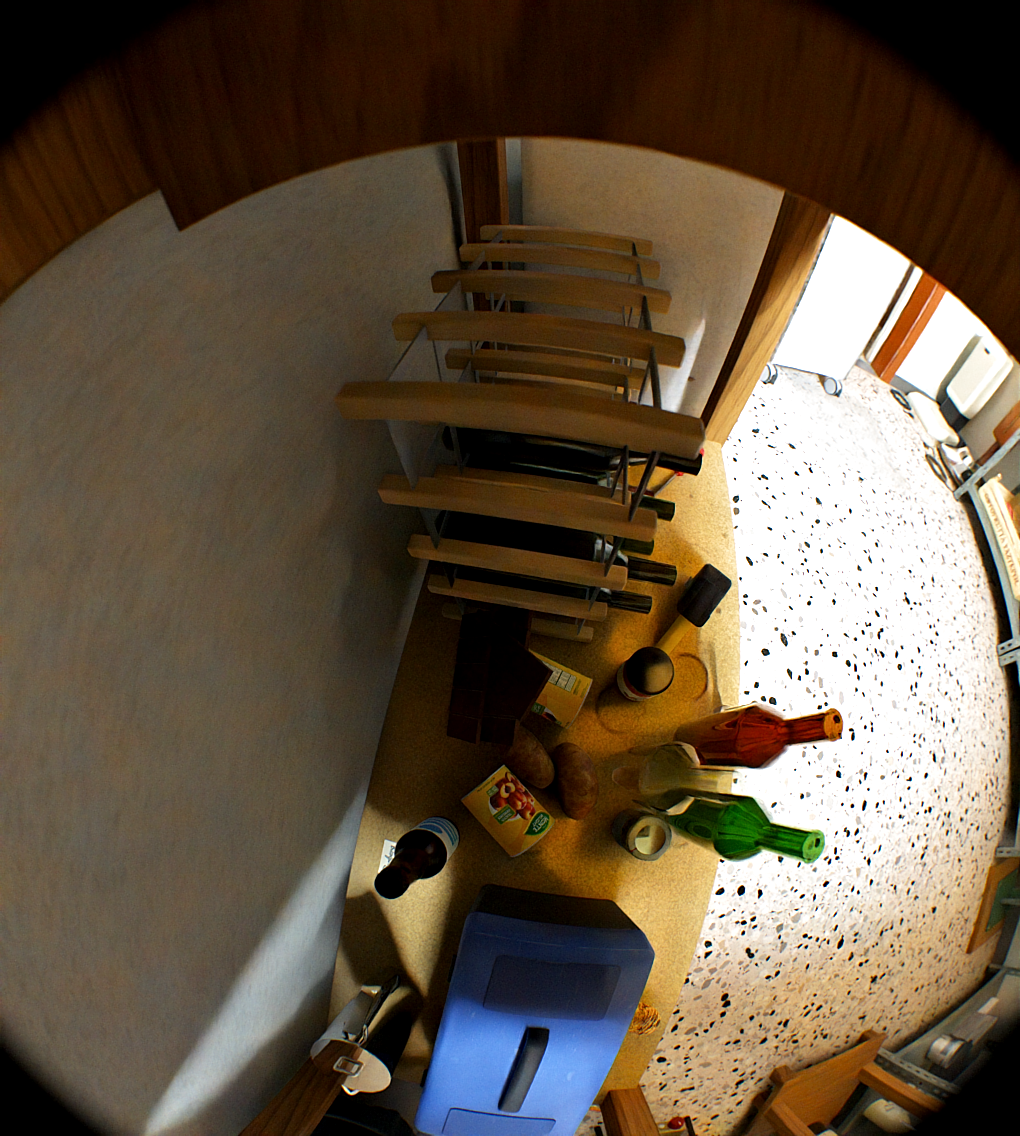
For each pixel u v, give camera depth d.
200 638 0.213
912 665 0.640
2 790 0.055
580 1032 0.219
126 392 0.118
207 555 0.211
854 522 0.815
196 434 0.178
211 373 0.172
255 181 0.069
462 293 0.555
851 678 0.651
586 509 0.288
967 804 0.440
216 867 0.212
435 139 0.063
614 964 0.255
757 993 0.389
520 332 0.246
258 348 0.204
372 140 0.062
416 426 0.522
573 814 0.439
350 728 0.472
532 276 0.277
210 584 0.217
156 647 0.174
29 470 0.075
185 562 0.192
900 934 0.345
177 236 0.099
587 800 0.438
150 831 0.154
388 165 0.229
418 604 0.610
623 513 0.286
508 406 0.201
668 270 0.535
